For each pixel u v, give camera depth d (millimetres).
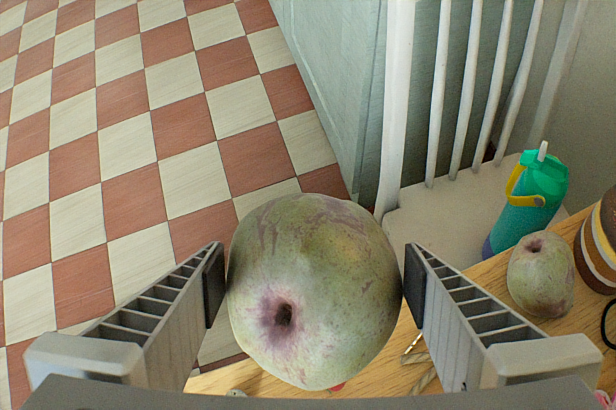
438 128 741
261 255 171
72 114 1561
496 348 93
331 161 1440
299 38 1388
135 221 1350
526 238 415
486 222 810
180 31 1746
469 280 144
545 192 574
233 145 1474
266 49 1679
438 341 139
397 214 821
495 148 1349
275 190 1394
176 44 1710
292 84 1593
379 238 186
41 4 1924
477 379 101
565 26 662
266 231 175
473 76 690
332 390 390
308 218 176
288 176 1416
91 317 1205
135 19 1800
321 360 165
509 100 1213
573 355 86
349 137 1159
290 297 169
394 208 830
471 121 1212
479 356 101
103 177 1427
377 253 179
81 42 1753
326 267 166
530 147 852
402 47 591
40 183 1421
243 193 1391
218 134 1496
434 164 802
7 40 1814
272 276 168
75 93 1612
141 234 1329
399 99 651
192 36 1728
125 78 1634
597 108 877
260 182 1408
